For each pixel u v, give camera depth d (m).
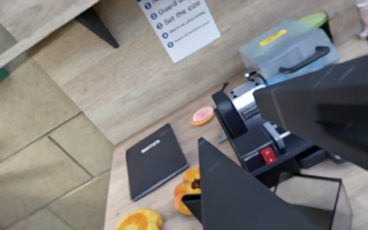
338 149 0.063
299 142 0.425
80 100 0.776
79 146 0.876
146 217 0.495
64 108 0.804
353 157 0.061
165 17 0.696
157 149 0.700
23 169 0.889
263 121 0.489
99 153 0.900
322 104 0.057
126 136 0.857
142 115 0.828
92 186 0.966
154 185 0.598
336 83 0.051
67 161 0.898
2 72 0.705
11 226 1.009
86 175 0.938
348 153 0.062
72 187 0.956
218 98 0.487
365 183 0.380
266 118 0.079
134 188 0.626
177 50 0.743
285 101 0.066
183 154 0.640
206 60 0.770
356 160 0.061
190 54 0.754
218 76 0.800
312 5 0.734
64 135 0.848
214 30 0.730
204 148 0.064
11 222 0.996
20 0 0.632
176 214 0.518
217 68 0.787
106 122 0.823
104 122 0.822
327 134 0.062
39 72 0.742
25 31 0.666
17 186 0.919
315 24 0.612
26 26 0.661
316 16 0.638
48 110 0.800
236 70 0.798
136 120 0.834
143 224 0.486
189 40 0.734
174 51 0.743
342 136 0.059
